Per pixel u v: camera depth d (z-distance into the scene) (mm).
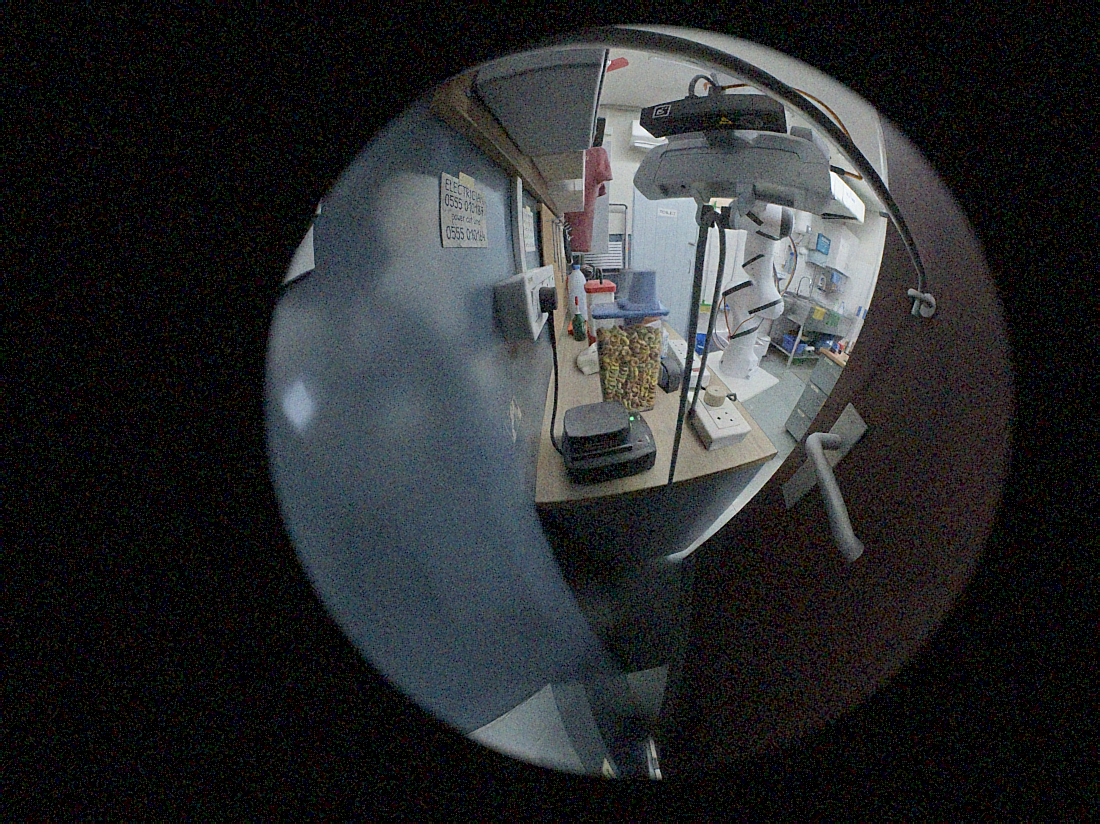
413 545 53
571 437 259
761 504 337
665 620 623
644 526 440
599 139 216
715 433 342
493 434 191
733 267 1953
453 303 121
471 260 137
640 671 416
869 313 129
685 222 1626
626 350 332
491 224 157
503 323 227
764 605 204
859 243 1487
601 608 517
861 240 1426
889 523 79
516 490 221
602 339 314
